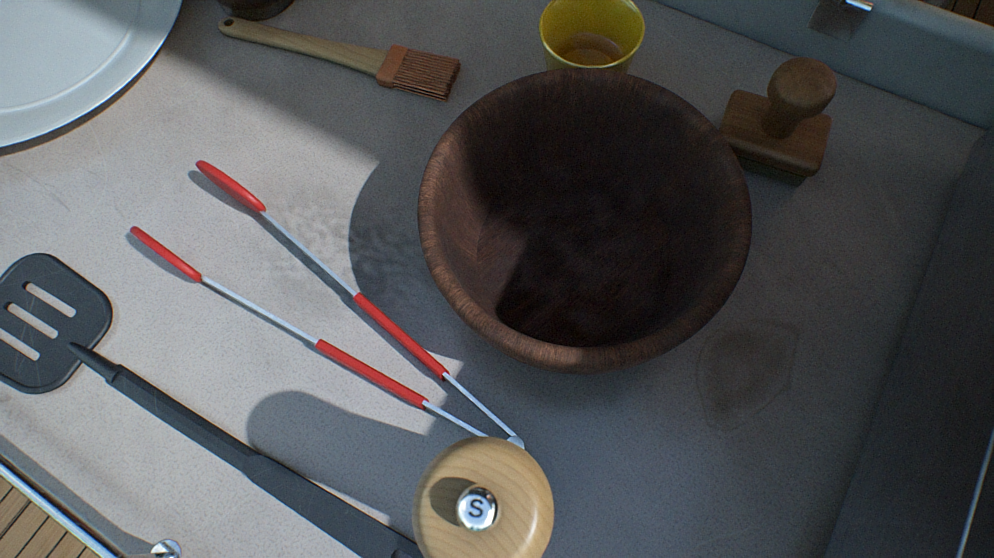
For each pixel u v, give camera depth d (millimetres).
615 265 389
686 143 357
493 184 403
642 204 405
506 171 405
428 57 456
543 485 192
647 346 294
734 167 330
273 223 398
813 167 383
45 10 497
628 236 397
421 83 446
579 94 370
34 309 394
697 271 356
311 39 468
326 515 333
